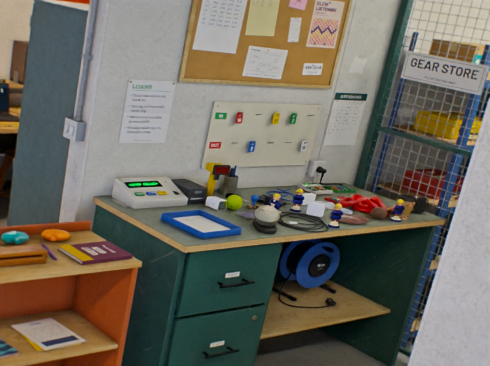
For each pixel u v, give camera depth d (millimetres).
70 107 3187
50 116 3313
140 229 2995
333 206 3586
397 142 4228
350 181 4121
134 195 3147
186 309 2907
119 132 3185
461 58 3796
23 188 3533
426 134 3931
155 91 3210
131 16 3026
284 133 3701
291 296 3814
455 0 4082
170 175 3416
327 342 4081
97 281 2841
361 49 3814
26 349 2632
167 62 3196
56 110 3272
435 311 1818
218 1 3219
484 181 1704
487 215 1704
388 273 3871
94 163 3170
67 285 2942
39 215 3436
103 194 3250
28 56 3429
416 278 3749
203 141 3454
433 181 3981
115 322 2768
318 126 3835
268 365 3740
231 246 2906
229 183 3497
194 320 2952
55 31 3240
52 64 3274
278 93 3606
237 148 3566
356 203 3551
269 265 3082
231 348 3101
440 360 1815
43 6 3302
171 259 2860
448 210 3898
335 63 3724
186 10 3159
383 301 3904
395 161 4277
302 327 3521
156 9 3078
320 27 3592
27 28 5433
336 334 4149
